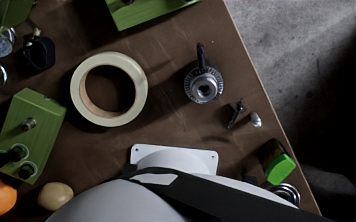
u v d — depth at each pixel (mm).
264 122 522
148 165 500
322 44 1349
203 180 76
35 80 511
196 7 472
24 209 583
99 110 516
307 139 1476
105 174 557
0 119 533
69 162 552
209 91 436
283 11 1315
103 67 502
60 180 563
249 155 539
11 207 545
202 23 479
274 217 57
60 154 548
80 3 475
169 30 483
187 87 454
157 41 488
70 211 74
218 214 60
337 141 1475
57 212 79
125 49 493
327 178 1531
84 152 546
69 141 541
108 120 502
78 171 557
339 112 1434
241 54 490
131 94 514
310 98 1419
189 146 538
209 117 522
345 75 1385
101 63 476
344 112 1433
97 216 67
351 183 1536
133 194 72
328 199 1564
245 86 505
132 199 70
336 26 1326
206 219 64
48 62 480
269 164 479
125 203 70
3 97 521
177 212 65
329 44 1348
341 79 1390
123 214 66
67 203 81
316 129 1460
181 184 75
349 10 1307
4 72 497
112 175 558
